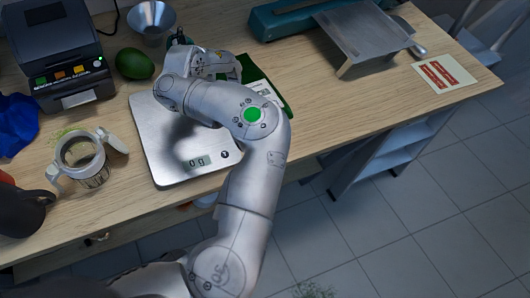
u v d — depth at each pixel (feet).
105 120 2.050
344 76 2.228
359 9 2.269
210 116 1.177
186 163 1.812
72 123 2.040
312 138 1.974
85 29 1.830
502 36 2.976
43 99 1.871
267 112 1.064
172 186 1.817
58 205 1.764
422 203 4.721
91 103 2.120
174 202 1.773
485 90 2.160
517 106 5.608
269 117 1.056
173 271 0.969
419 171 4.984
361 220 4.597
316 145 1.948
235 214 0.964
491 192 4.802
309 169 4.152
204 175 1.851
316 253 4.369
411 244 4.423
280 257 4.345
